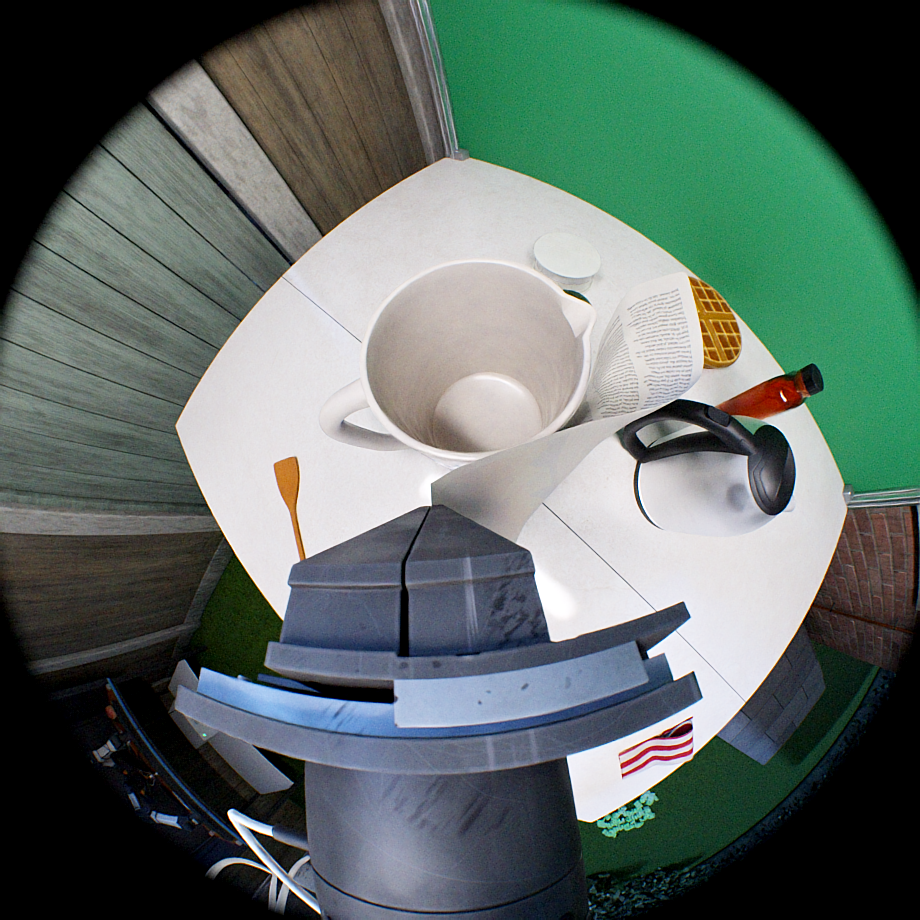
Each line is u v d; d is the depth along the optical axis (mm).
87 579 395
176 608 1009
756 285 277
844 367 185
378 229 468
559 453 198
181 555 906
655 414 231
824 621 594
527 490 238
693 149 164
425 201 466
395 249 453
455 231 444
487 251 430
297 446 426
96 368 285
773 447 154
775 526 316
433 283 202
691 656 314
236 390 460
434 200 464
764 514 162
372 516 399
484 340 306
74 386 237
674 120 137
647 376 191
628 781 282
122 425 435
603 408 237
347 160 451
